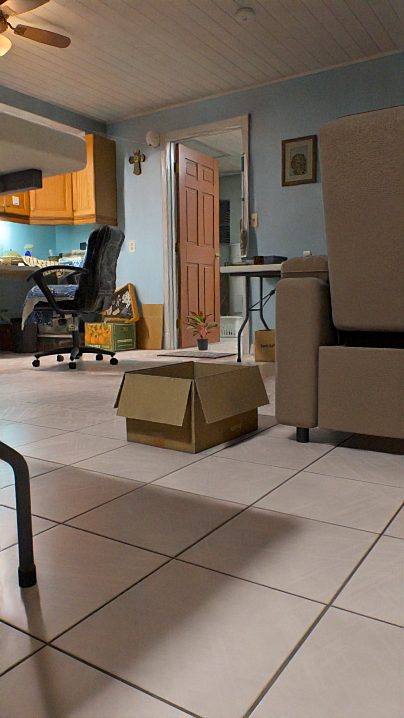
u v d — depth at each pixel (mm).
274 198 4594
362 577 962
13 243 5585
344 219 1615
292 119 4440
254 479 1492
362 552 1056
